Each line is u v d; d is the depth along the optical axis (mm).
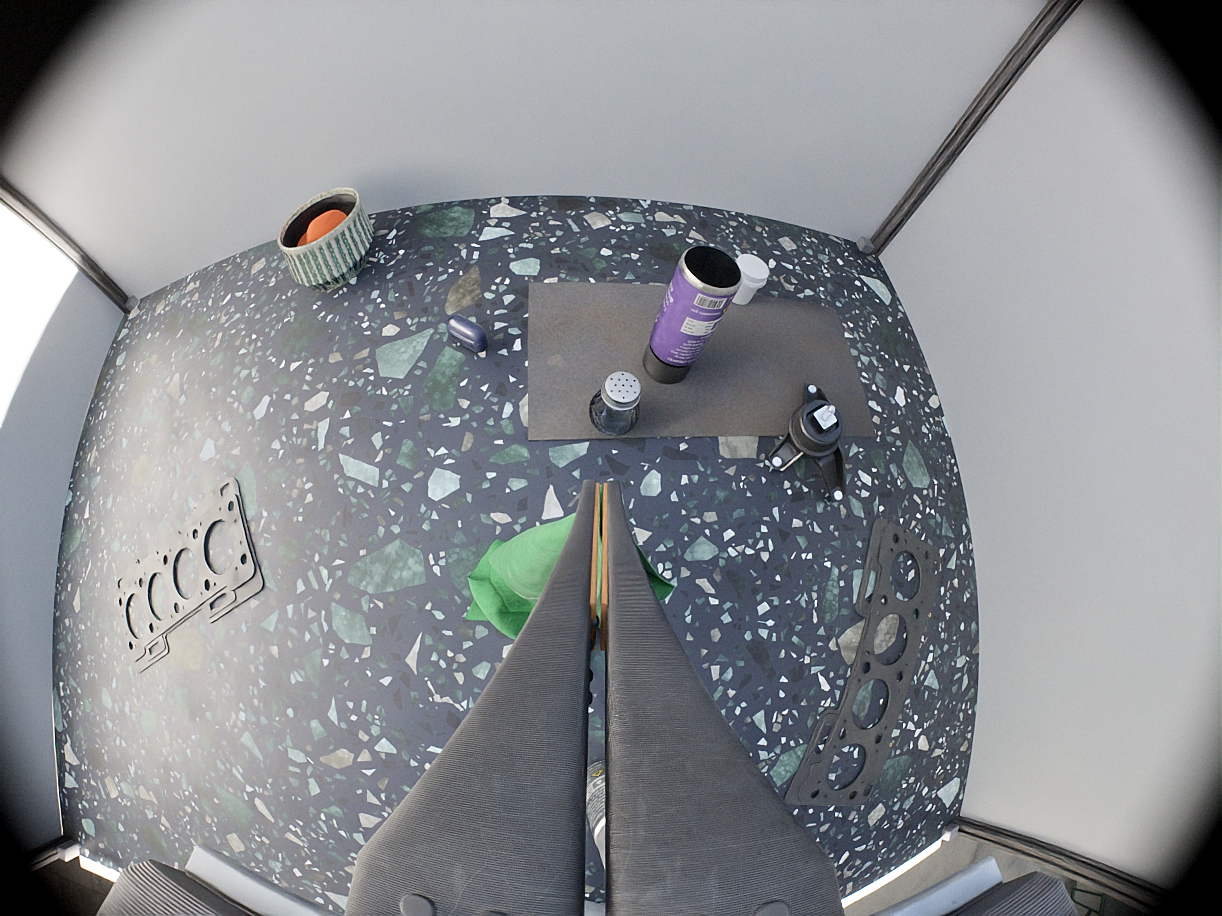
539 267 622
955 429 645
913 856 403
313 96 329
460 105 452
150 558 380
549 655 71
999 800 353
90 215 243
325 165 476
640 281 639
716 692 480
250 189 440
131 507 395
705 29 341
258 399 498
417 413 529
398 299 575
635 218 685
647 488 543
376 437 512
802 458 588
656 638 75
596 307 609
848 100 425
